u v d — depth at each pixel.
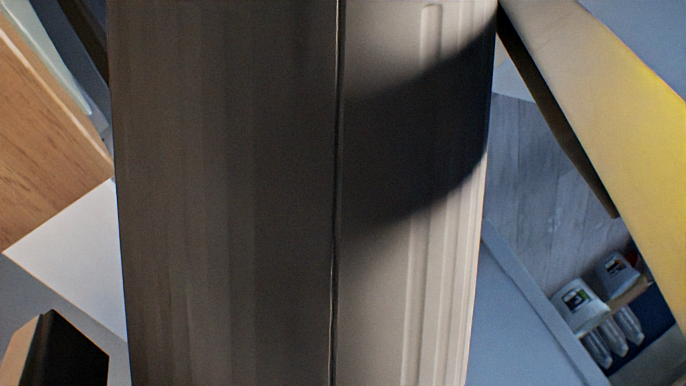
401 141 0.093
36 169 0.529
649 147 0.073
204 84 0.091
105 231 0.697
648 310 6.556
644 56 1.360
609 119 0.079
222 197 0.094
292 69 0.088
